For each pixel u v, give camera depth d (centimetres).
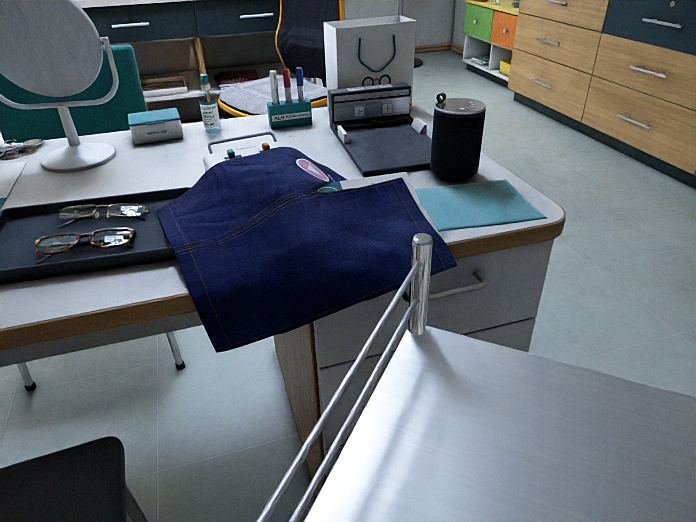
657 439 46.7
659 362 155.4
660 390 51.4
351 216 75.8
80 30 93.0
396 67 119.7
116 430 140.1
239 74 288.5
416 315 57.6
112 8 235.1
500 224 79.1
